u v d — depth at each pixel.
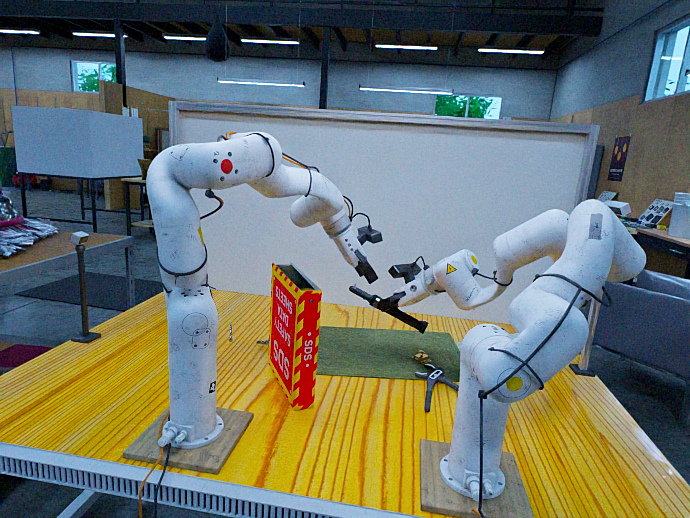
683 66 5.100
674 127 5.054
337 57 10.115
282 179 0.999
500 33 7.768
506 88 9.757
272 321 1.267
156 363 1.293
